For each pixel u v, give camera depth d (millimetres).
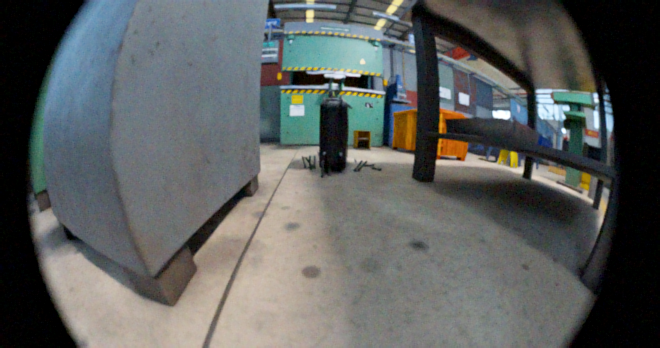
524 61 450
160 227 131
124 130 82
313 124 2574
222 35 217
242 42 309
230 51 264
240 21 267
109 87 57
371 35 2227
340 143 807
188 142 187
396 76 3015
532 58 367
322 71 2385
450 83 3631
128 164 91
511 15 217
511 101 3892
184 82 158
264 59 2016
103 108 60
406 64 3454
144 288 117
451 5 381
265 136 3640
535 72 460
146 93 100
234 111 334
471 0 289
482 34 472
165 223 140
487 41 505
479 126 459
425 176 711
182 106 164
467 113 3880
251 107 446
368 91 2476
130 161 93
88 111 54
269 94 3418
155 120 122
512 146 272
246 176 432
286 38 2201
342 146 809
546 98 5423
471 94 3740
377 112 2605
